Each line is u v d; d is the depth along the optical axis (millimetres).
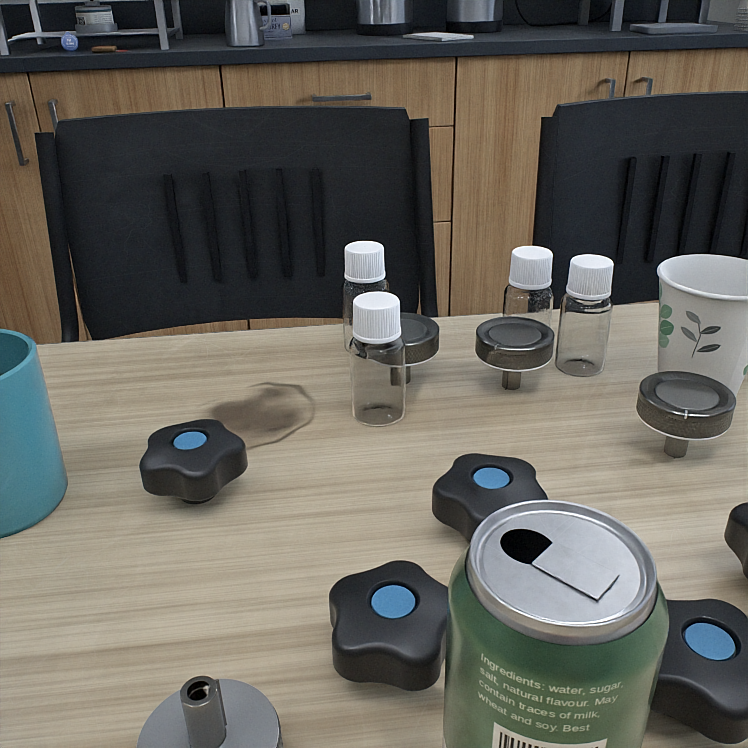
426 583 329
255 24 1717
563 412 525
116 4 2046
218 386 568
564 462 473
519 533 261
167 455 420
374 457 482
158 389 566
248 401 546
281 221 950
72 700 325
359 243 586
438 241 1968
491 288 2051
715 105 943
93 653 347
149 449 428
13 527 419
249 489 455
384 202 935
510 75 1790
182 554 405
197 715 272
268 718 295
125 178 907
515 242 1995
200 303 995
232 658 344
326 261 981
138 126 888
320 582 385
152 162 910
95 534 421
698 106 942
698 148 964
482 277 2032
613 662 203
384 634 305
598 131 917
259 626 360
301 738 307
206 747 281
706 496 440
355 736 307
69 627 362
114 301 958
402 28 1931
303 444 497
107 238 926
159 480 418
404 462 476
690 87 1854
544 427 509
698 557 395
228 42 1738
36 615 369
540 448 487
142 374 587
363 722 313
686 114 943
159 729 291
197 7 2073
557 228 944
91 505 444
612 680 203
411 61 1748
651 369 578
